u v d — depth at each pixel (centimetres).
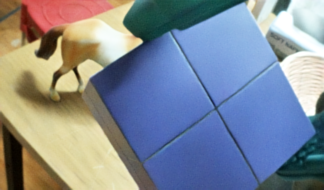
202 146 13.1
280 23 78.5
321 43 77.9
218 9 10.2
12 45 172.7
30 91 53.6
